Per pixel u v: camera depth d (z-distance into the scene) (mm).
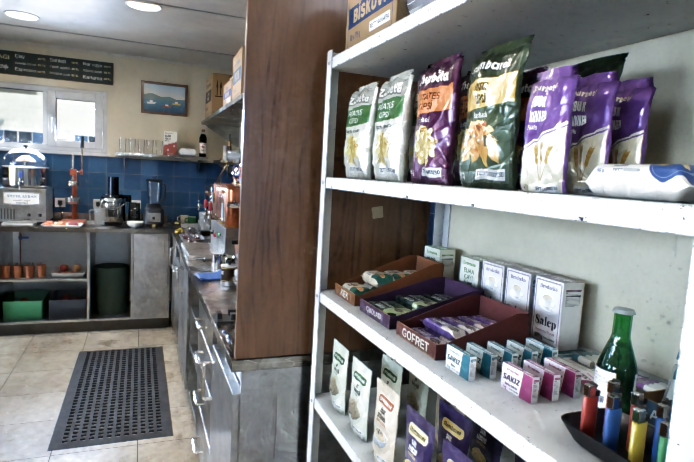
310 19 1503
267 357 1580
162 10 3397
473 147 878
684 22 892
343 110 1572
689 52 934
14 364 3696
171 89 5041
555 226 1229
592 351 1104
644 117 744
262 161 1501
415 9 1086
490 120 841
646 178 573
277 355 1588
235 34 3898
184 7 3305
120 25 3830
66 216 4839
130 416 3015
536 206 693
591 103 747
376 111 1251
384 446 1184
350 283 1473
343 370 1443
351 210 1620
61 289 4895
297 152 1536
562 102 697
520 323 1058
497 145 827
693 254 493
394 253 1693
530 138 752
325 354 1641
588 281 1137
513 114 814
